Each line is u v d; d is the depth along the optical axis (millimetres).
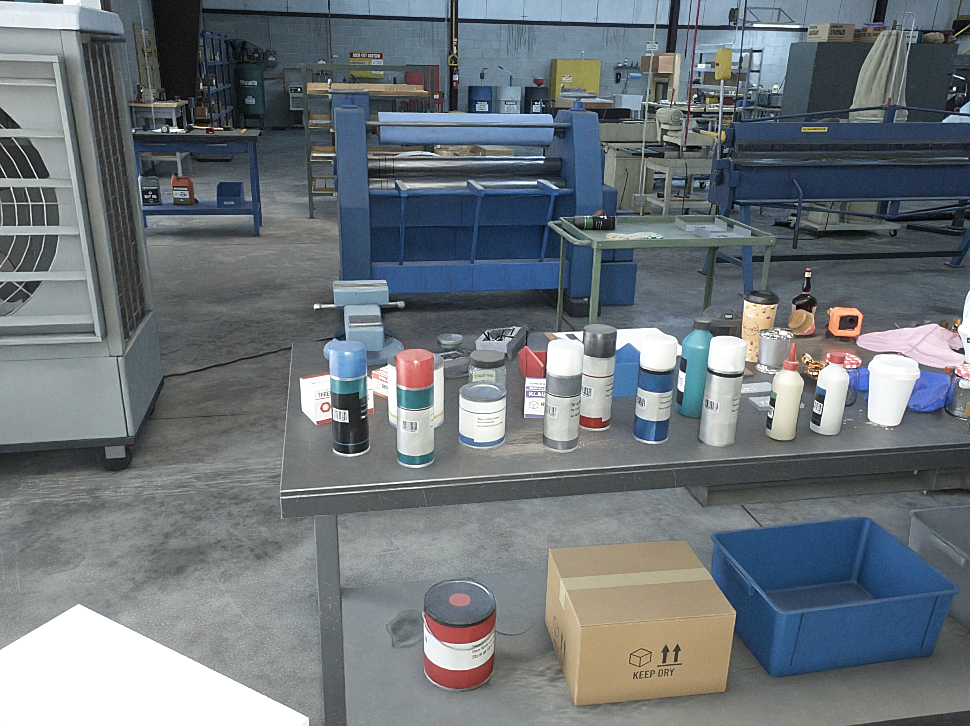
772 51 20965
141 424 3299
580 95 5248
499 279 5355
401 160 5285
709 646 1856
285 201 9483
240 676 2209
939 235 8327
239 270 6381
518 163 5426
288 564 2696
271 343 4772
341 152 4946
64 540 2807
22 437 3101
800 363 1961
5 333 2966
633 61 20383
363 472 1398
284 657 2281
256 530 2885
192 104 12584
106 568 2659
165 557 2722
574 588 1903
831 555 2286
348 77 19257
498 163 5401
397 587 2258
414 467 1417
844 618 1927
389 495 1373
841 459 1526
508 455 1470
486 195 5172
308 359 1917
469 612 1864
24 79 2680
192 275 6202
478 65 19716
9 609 2460
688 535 2915
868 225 8100
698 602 1867
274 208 9028
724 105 14917
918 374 1587
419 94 8411
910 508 3136
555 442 1482
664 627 1817
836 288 6250
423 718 1814
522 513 3030
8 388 3030
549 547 2822
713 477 1486
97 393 3097
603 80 20401
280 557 2733
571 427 1474
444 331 5055
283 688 2170
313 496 1347
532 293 5937
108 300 2989
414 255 5926
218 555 2738
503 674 1948
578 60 19652
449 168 5350
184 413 3814
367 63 19203
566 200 5429
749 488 1688
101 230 2904
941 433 1604
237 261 6659
